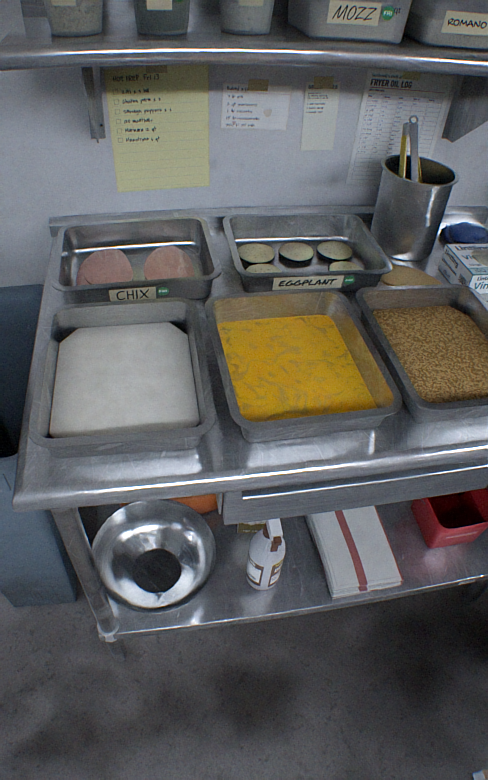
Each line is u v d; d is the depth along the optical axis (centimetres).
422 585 131.0
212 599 127.1
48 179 115.8
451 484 94.9
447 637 145.1
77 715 127.2
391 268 106.1
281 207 128.4
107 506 144.7
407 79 111.3
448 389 87.0
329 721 128.7
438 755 123.0
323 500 90.9
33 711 127.1
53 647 139.4
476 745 124.6
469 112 112.0
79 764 119.2
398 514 146.2
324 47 78.8
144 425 79.3
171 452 79.0
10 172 113.0
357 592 127.5
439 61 82.0
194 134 114.0
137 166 117.2
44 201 119.3
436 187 107.7
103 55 74.5
